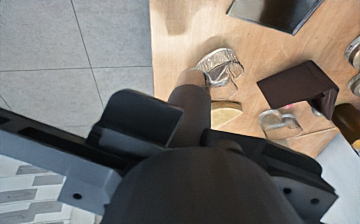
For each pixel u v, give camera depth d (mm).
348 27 416
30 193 1573
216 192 51
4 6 1128
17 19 1175
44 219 1482
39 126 91
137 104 96
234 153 76
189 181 55
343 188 707
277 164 95
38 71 1425
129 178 71
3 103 1592
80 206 94
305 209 92
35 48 1305
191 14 367
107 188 82
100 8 1176
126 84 1579
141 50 1389
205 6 360
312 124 644
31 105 1634
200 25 383
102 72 1482
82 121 1821
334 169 735
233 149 76
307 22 399
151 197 53
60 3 1136
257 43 422
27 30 1221
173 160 68
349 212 698
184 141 164
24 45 1284
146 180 62
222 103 522
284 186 90
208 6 360
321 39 429
